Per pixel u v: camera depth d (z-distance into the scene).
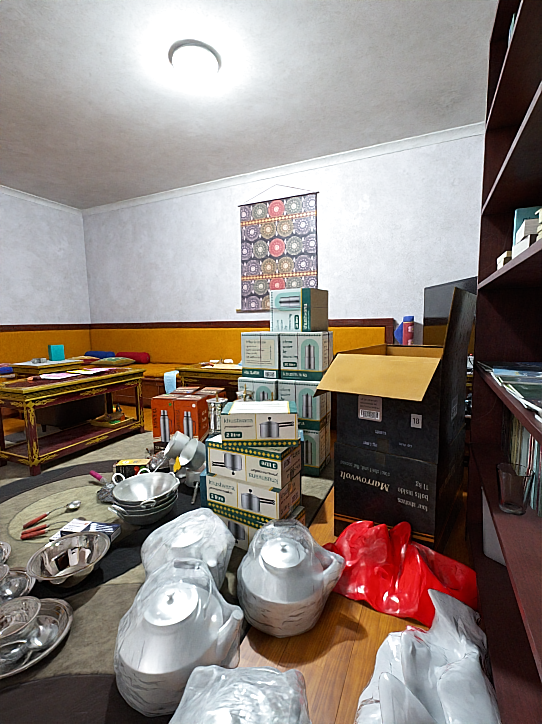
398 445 1.396
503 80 1.082
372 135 3.249
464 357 1.695
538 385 0.872
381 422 1.429
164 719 0.876
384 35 2.108
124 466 2.201
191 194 4.462
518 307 1.392
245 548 1.518
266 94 2.637
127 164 3.757
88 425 3.063
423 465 1.340
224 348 4.379
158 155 3.567
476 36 2.127
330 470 2.315
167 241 4.703
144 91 2.580
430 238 3.384
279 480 1.423
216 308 4.496
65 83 2.481
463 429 1.766
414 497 1.374
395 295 3.574
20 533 1.670
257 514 1.462
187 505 1.901
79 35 2.071
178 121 2.971
